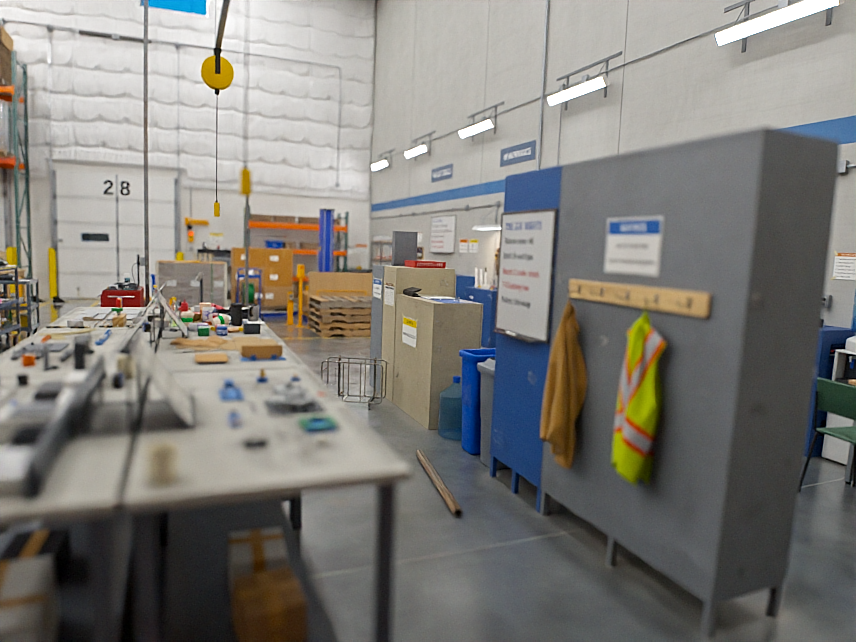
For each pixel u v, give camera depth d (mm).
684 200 2387
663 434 2507
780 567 2414
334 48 15745
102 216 14178
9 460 1455
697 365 2336
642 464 2467
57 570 2148
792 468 2354
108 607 1438
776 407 2263
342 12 15729
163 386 1968
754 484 2273
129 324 4326
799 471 2375
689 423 2375
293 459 1732
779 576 2420
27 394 2294
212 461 1685
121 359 2597
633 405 2463
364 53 16048
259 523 2714
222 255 15416
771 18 5070
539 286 3352
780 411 2276
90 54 13574
